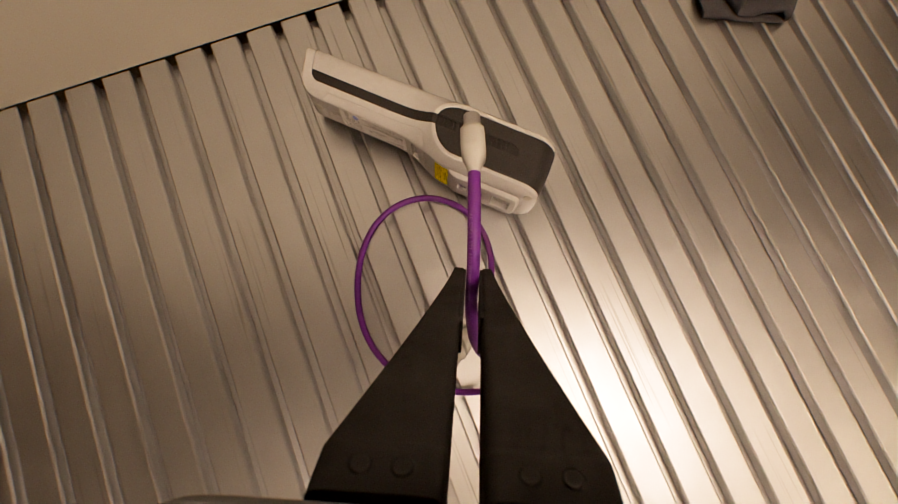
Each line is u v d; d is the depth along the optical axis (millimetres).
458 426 370
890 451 376
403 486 89
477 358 381
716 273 401
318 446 364
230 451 361
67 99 415
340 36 435
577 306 392
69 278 396
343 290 389
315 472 93
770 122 431
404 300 388
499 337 141
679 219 411
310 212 401
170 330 390
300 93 436
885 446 377
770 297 398
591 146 421
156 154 412
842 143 429
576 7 449
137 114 414
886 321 406
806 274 403
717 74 441
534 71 434
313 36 435
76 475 355
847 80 442
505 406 111
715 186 417
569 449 99
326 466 93
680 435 374
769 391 383
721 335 391
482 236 397
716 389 392
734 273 402
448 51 435
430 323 148
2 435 360
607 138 423
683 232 412
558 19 446
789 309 397
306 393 372
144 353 374
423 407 110
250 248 393
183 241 399
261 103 426
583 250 402
